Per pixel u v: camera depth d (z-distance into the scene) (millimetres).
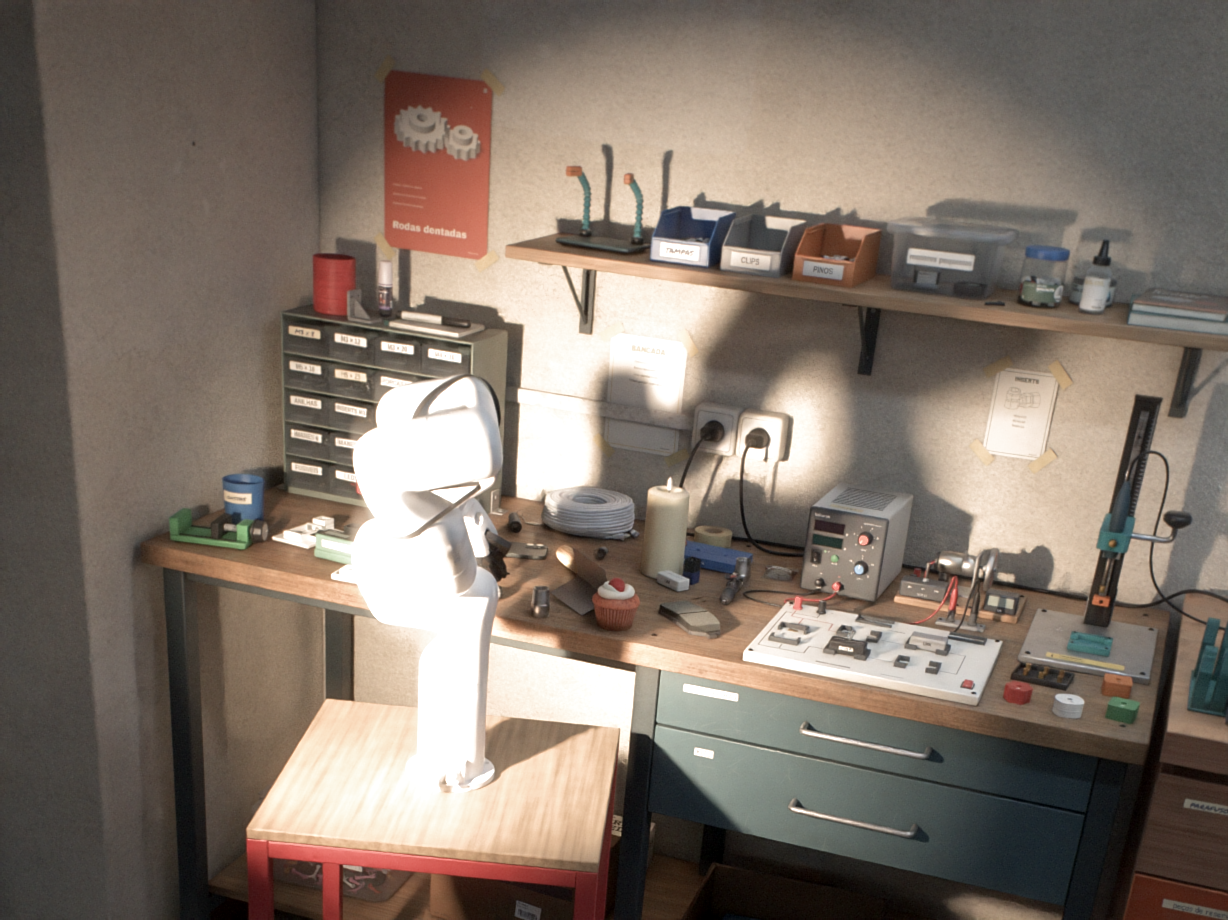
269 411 3067
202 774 2963
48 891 2953
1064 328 2496
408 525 1929
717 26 2737
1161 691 2928
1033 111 2632
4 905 3002
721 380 2966
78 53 2387
